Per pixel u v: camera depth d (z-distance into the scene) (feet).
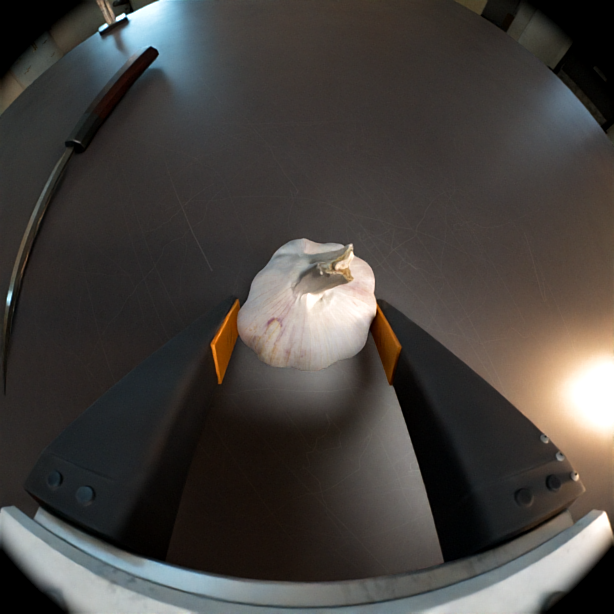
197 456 0.430
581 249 0.516
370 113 0.547
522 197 0.527
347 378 0.457
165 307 0.469
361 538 0.409
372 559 0.400
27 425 0.415
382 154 0.526
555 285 0.494
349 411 0.449
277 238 0.491
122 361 0.452
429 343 0.290
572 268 0.504
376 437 0.443
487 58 0.655
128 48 0.631
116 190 0.506
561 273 0.500
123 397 0.196
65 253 0.482
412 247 0.494
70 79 0.617
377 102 0.555
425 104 0.563
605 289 0.501
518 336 0.473
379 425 0.446
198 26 0.640
